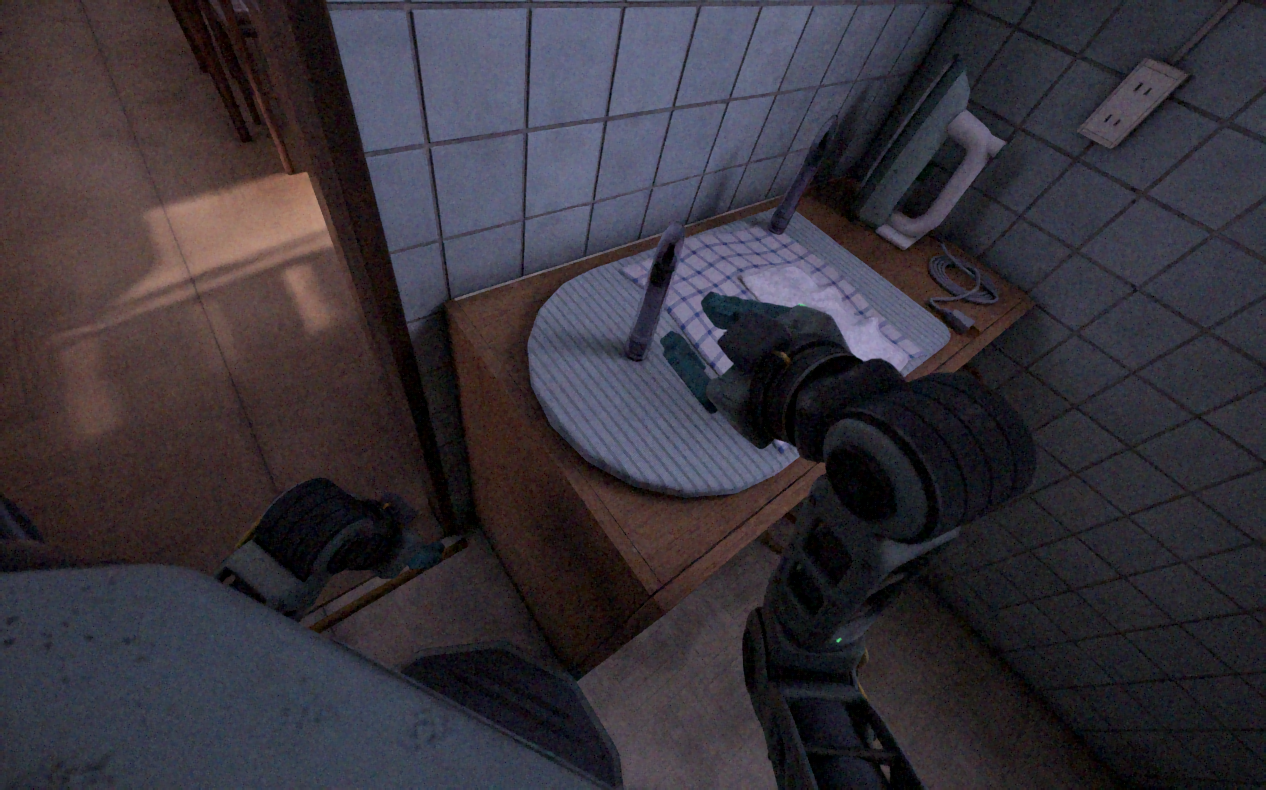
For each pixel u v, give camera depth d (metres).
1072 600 1.038
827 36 0.659
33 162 1.625
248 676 0.117
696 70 0.563
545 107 0.481
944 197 0.804
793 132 0.781
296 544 0.360
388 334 0.569
